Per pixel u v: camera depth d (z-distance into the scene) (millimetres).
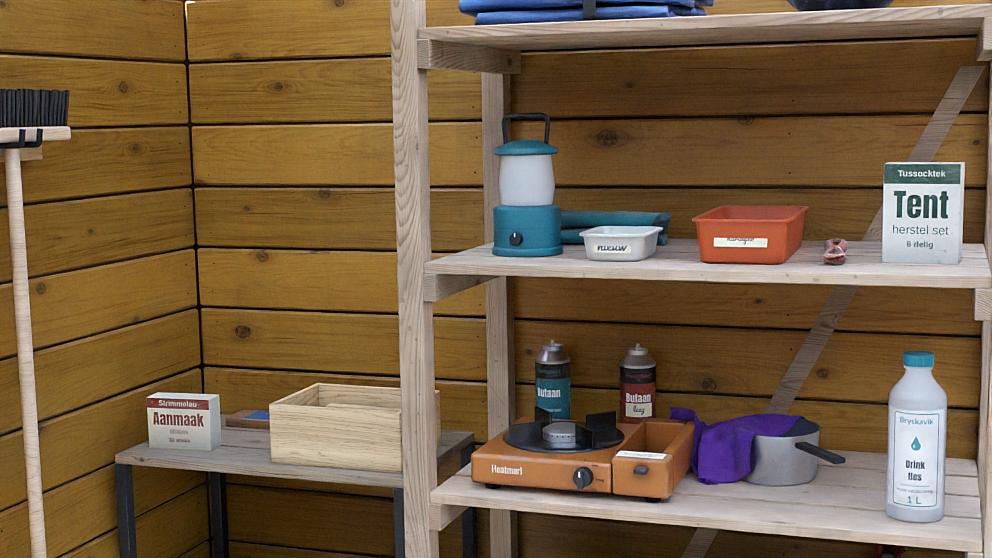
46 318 2263
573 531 2506
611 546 2484
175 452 2416
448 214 2507
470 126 2468
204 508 2766
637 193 2375
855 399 2293
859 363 2282
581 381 2461
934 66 2176
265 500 2733
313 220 2607
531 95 2420
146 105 2528
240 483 2753
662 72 2332
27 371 2118
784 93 2265
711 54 2298
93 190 2377
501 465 2074
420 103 2014
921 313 2235
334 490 2674
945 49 2167
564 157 2413
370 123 2547
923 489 1880
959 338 2223
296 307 2647
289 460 2316
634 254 1990
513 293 2476
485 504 2061
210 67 2642
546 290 2460
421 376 2062
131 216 2490
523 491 2087
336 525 2683
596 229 2087
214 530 2744
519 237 2076
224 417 2691
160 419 2438
